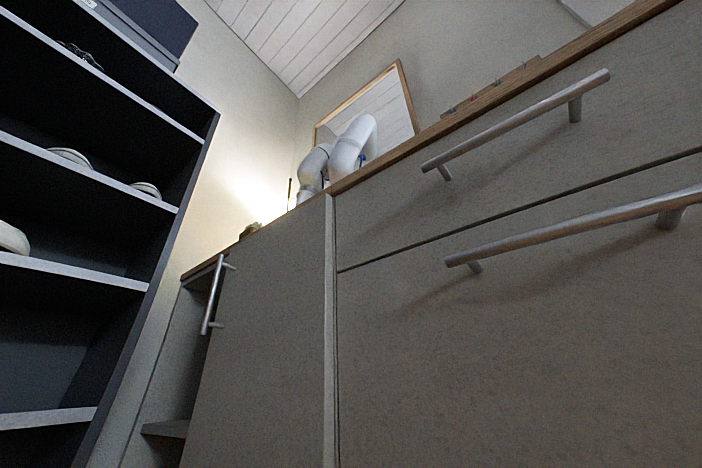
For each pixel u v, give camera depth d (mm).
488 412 224
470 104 358
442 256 305
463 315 266
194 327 811
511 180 289
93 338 669
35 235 658
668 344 183
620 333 196
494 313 249
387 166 429
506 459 208
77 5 649
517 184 283
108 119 708
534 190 270
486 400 228
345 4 1540
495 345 239
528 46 862
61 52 581
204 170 1121
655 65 251
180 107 855
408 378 276
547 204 257
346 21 1606
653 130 232
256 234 590
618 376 190
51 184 551
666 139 225
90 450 418
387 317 320
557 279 230
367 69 1507
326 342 344
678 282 190
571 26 796
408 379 276
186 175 758
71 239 702
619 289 205
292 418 328
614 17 285
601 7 746
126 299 574
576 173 253
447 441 235
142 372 734
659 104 237
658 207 180
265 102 1655
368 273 366
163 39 835
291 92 1966
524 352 224
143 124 720
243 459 353
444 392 250
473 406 232
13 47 576
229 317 523
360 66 1579
